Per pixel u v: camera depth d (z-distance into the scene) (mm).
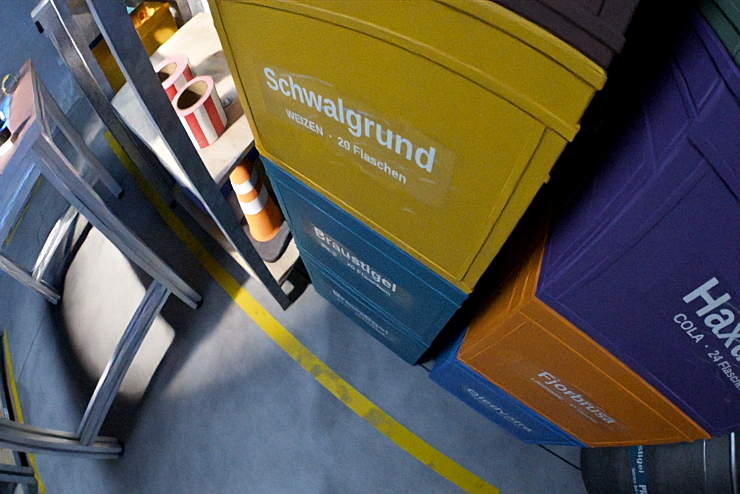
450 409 823
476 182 227
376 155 284
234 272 1009
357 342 912
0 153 242
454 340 684
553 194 331
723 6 51
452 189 251
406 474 750
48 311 909
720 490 197
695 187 98
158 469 713
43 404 721
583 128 280
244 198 753
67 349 845
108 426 746
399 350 817
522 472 727
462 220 271
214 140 521
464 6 136
